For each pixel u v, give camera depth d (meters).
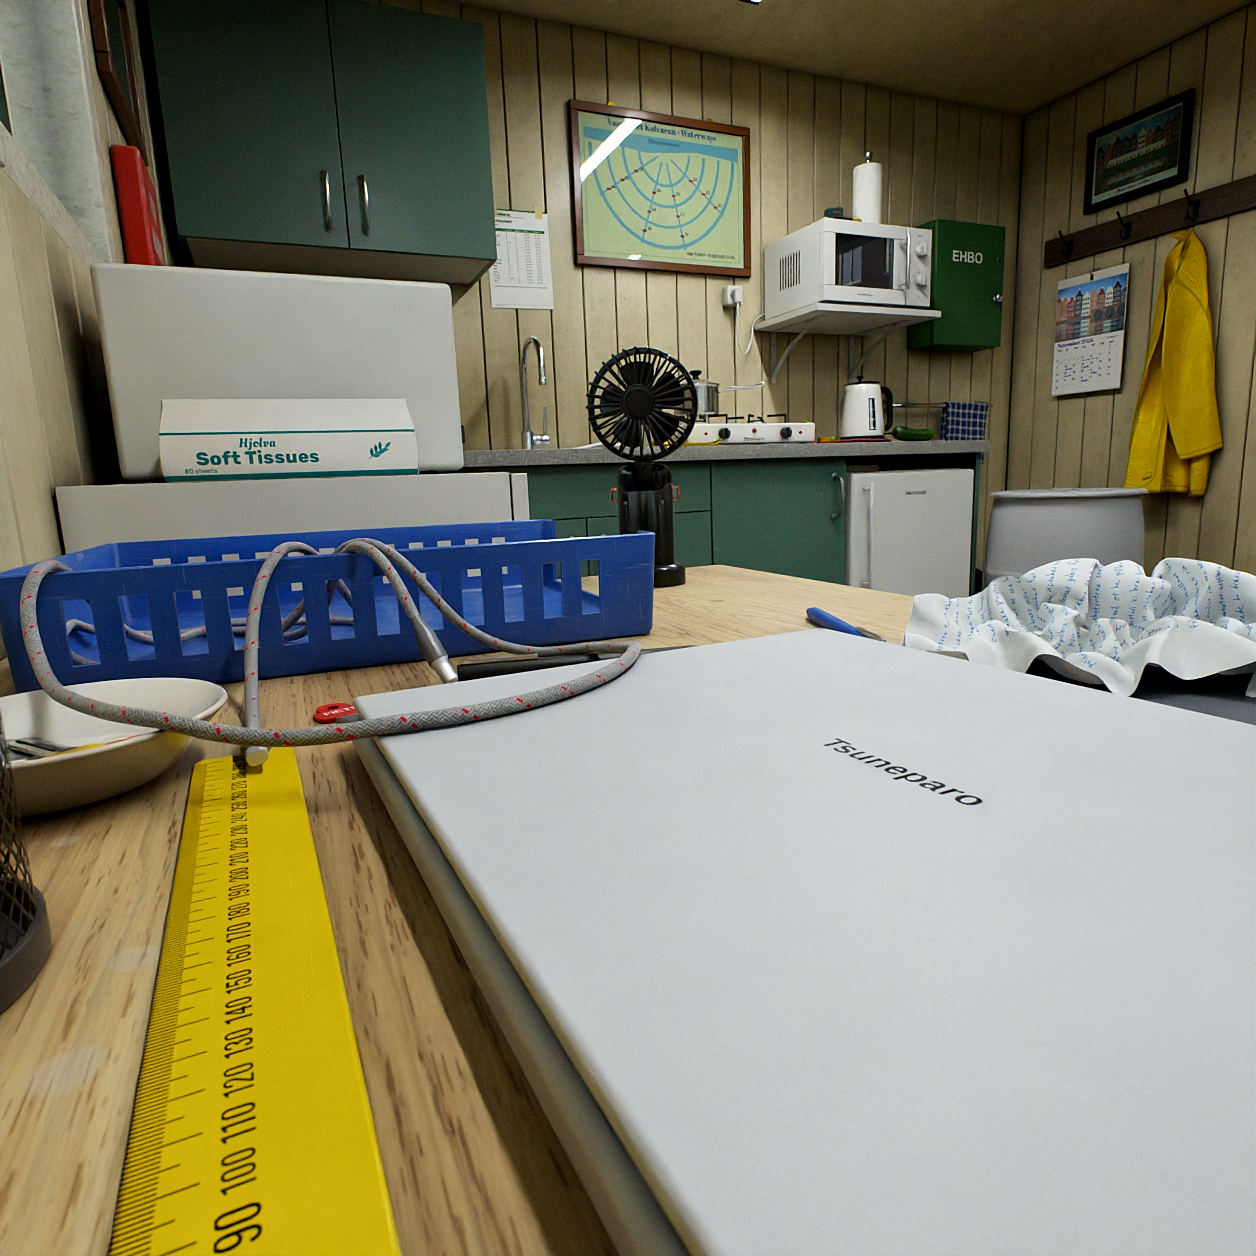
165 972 0.163
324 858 0.217
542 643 0.480
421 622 0.391
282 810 0.243
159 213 1.855
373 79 2.057
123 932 0.184
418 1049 0.142
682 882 0.153
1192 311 2.726
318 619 0.428
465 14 2.397
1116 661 0.337
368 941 0.177
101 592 0.388
